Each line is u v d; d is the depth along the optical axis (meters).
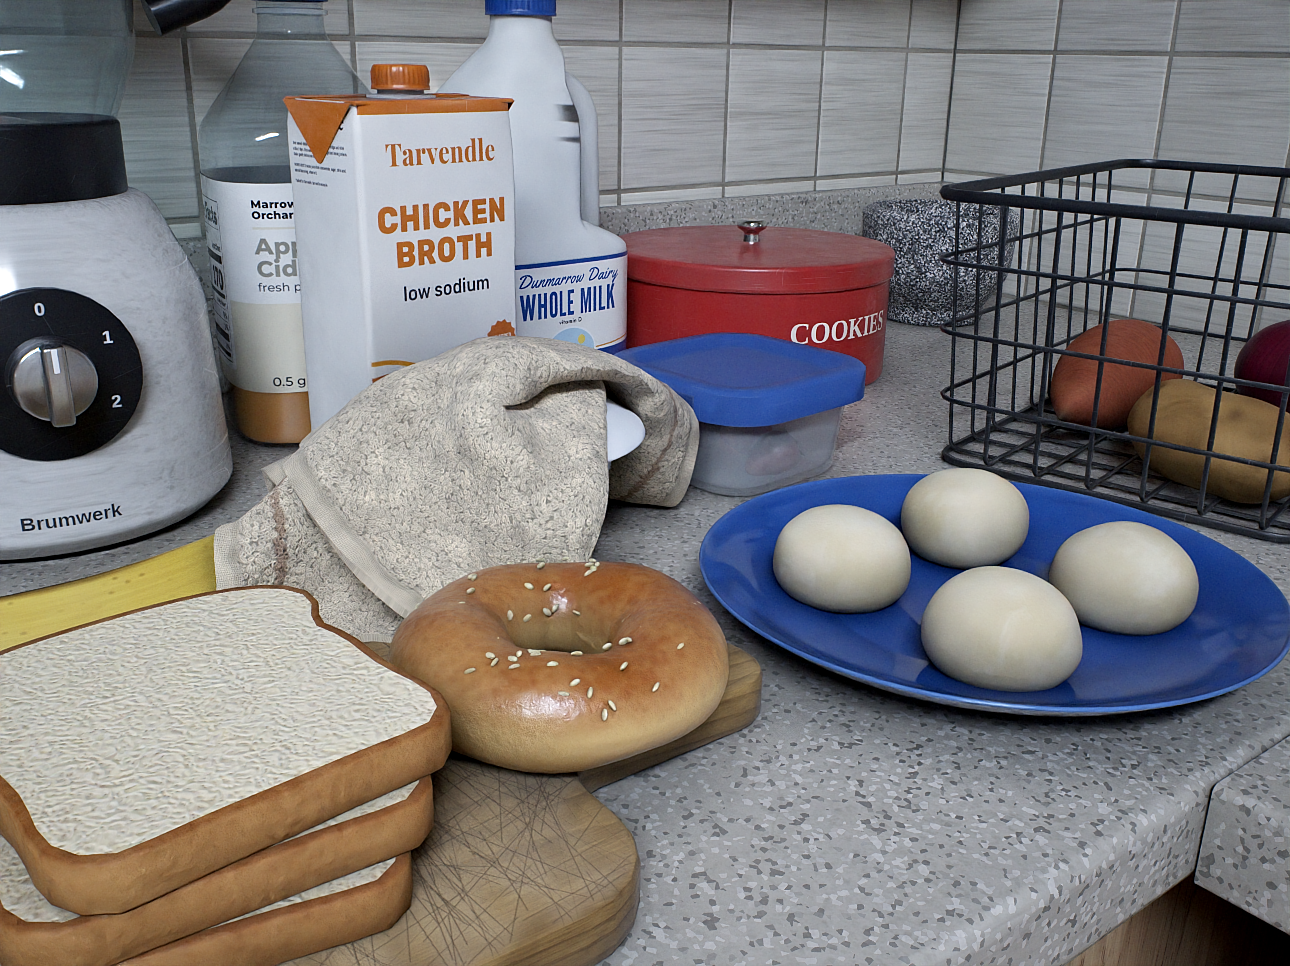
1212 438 0.573
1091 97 1.043
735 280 0.761
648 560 0.539
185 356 0.548
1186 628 0.461
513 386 0.449
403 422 0.458
